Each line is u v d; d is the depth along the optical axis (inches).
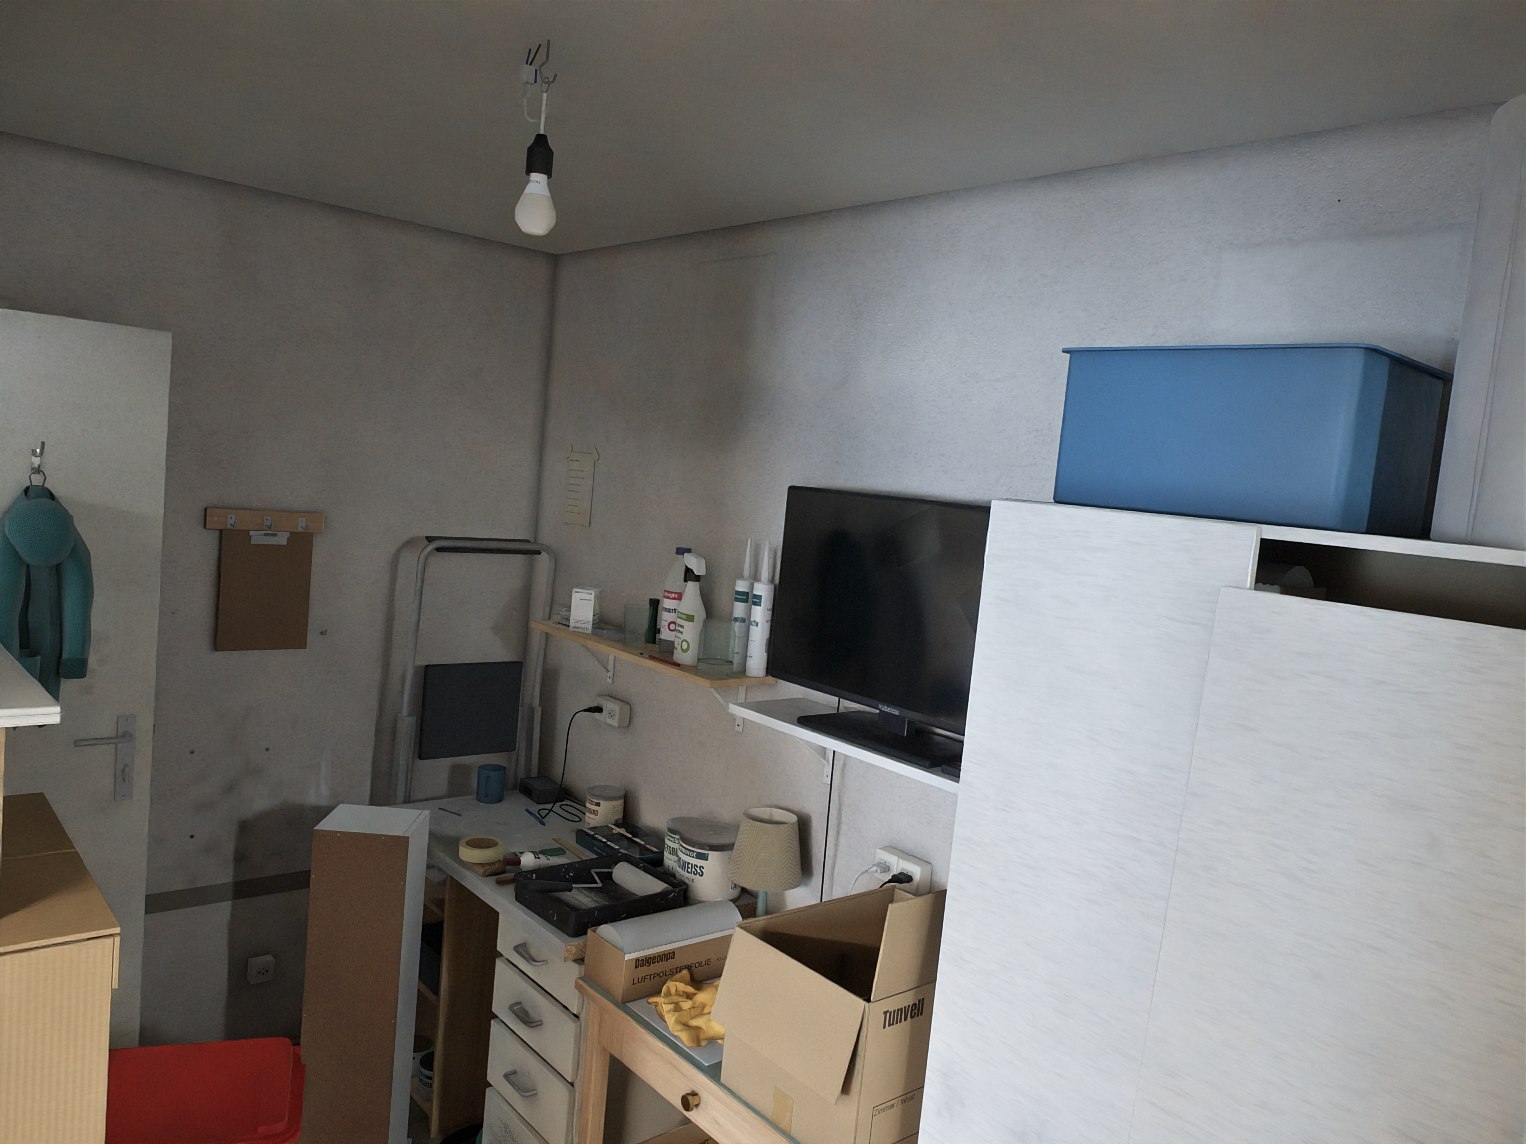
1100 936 58.92
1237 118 66.92
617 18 60.74
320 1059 102.84
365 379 123.20
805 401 101.98
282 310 116.78
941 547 83.21
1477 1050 44.21
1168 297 75.00
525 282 133.86
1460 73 57.24
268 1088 82.89
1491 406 49.31
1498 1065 43.64
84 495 100.93
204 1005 120.79
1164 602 56.46
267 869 123.25
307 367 119.12
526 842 114.25
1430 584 61.64
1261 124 67.54
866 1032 66.75
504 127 83.70
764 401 106.32
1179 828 55.67
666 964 88.90
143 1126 78.07
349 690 126.56
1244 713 52.25
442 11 62.10
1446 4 49.94
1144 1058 54.62
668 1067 82.10
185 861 117.66
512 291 132.94
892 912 65.56
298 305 117.73
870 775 95.13
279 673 121.36
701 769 112.87
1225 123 67.97
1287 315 68.95
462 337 129.71
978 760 65.11
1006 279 85.13
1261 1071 50.39
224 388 114.19
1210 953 52.57
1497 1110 43.55
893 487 93.62
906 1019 68.96
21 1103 43.25
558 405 135.25
